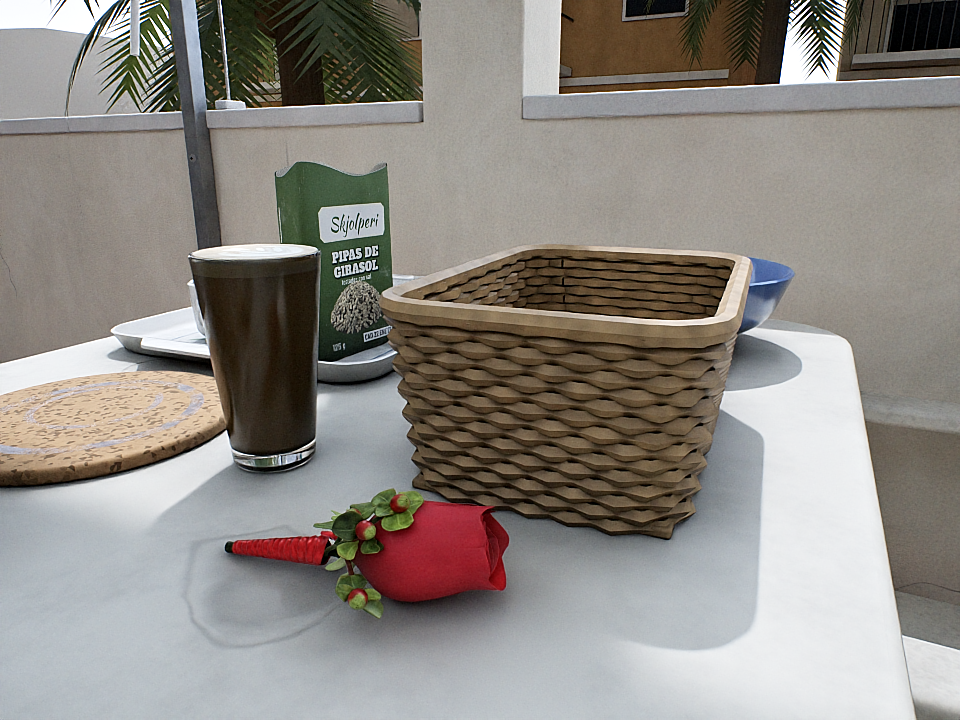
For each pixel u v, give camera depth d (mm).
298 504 356
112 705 224
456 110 971
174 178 1248
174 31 1119
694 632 259
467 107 962
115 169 1311
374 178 605
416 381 339
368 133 1044
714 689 231
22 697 228
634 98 855
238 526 335
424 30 961
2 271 1561
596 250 528
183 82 1139
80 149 1340
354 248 596
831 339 684
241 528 333
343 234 581
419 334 330
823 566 301
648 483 314
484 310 308
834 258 808
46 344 1559
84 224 1392
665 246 891
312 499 361
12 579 292
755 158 818
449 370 330
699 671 239
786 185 811
